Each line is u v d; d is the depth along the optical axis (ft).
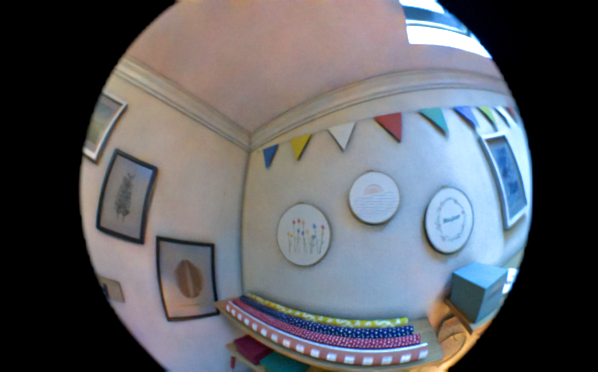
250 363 0.650
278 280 1.621
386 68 1.252
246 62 1.200
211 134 2.029
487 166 0.529
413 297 0.770
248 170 2.730
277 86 1.700
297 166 2.020
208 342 0.769
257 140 2.729
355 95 1.729
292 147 2.108
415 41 0.623
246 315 0.987
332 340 0.641
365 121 1.632
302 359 0.490
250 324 0.865
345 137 1.651
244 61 1.176
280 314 1.117
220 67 1.142
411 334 0.409
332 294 1.225
